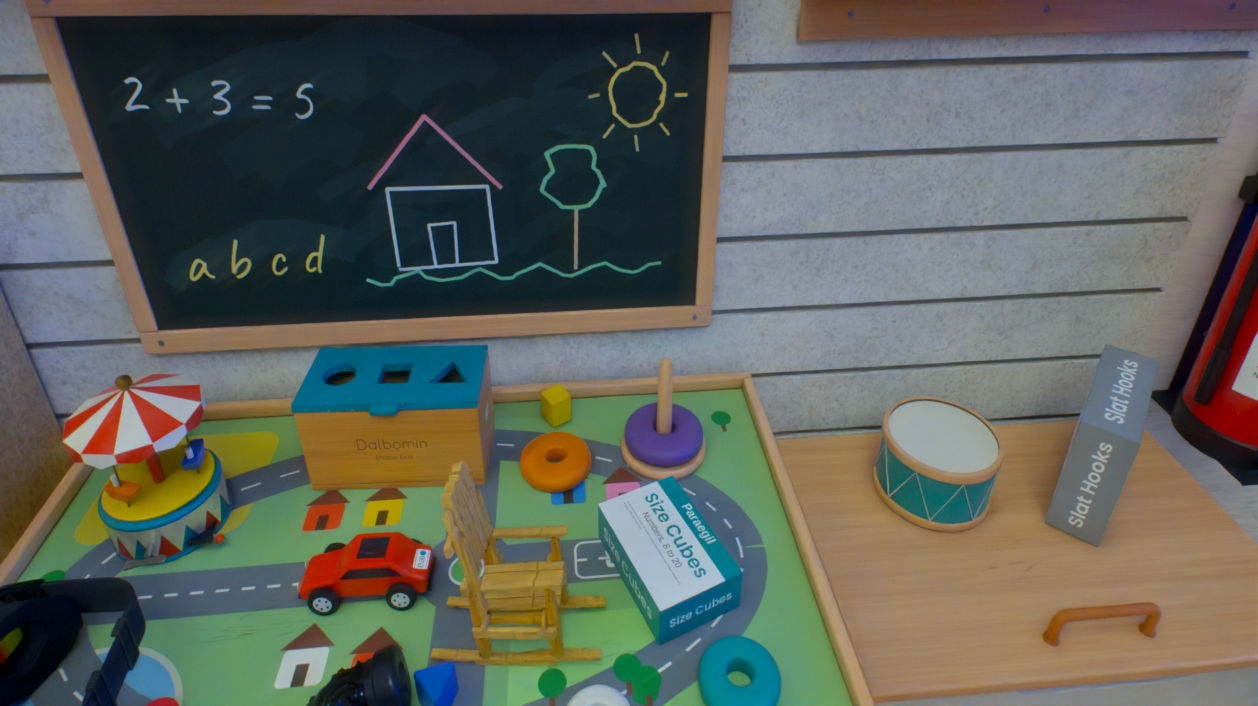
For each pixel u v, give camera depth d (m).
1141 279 1.112
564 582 0.758
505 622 0.723
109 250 0.935
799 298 1.067
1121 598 0.912
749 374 1.094
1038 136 0.990
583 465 0.934
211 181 0.898
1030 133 0.986
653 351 1.084
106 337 0.989
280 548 0.855
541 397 1.026
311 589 0.777
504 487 0.933
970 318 1.113
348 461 0.908
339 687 0.669
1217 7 0.923
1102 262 1.091
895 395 1.167
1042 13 0.905
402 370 0.938
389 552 0.780
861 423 1.186
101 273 0.948
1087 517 0.968
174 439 0.793
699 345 1.087
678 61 0.887
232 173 0.896
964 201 1.023
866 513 1.018
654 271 1.012
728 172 0.968
